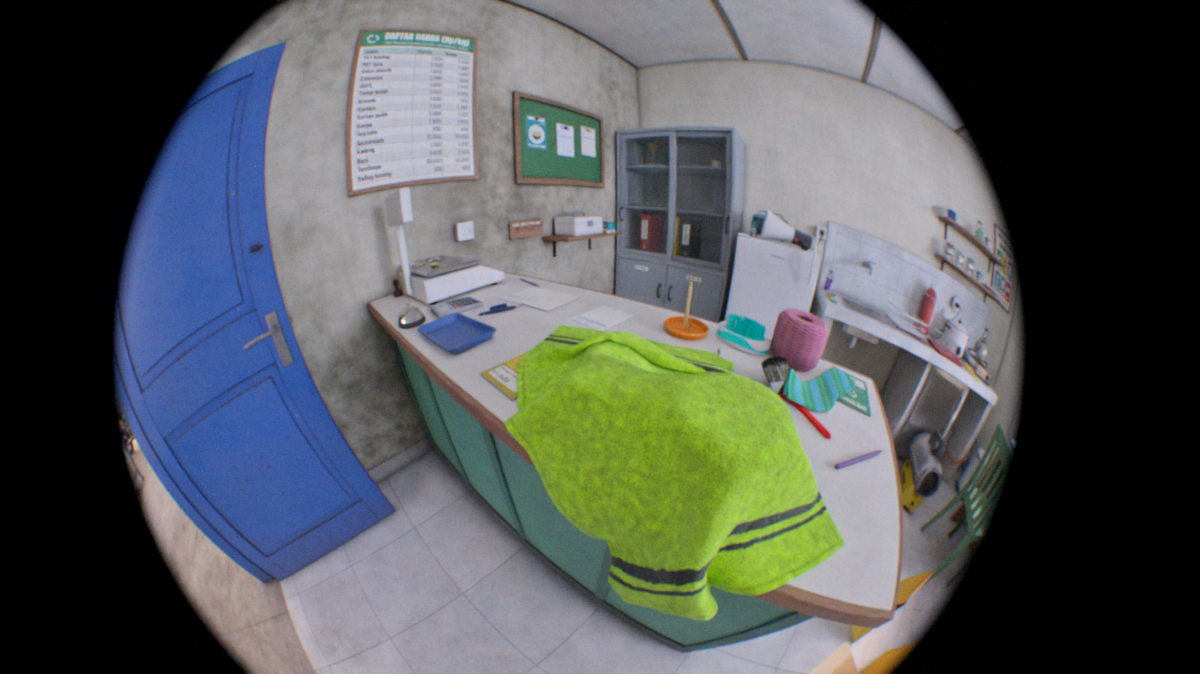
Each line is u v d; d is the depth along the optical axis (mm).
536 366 499
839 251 1278
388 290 1033
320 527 720
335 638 388
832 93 703
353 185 744
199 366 295
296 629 308
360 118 623
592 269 2051
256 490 483
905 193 660
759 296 1408
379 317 812
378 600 638
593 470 282
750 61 987
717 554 192
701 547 171
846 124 778
